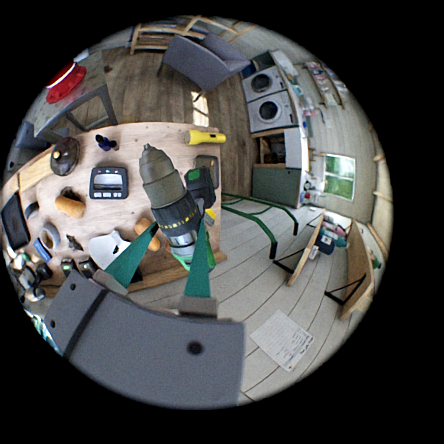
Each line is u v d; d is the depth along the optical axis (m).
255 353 0.131
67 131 0.501
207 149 0.422
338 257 0.318
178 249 0.145
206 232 0.182
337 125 0.455
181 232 0.132
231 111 1.322
